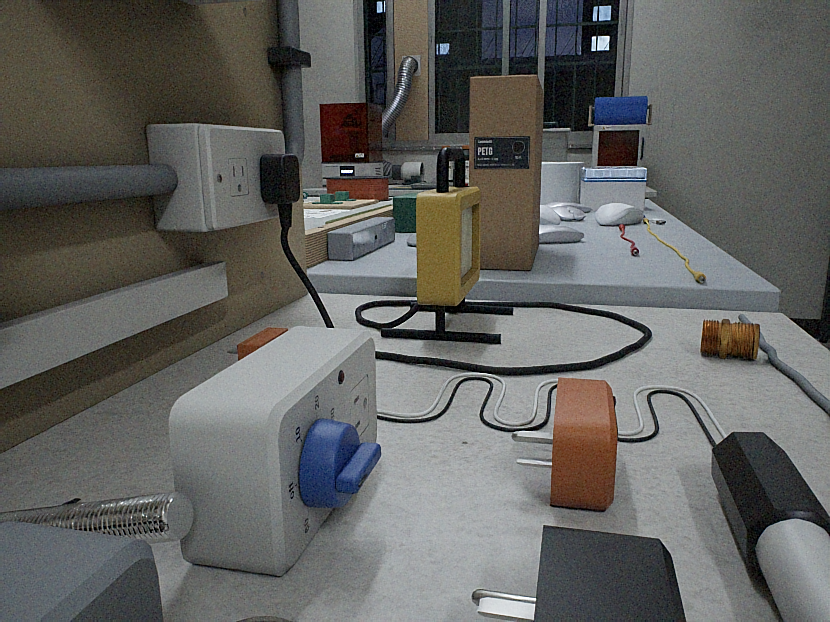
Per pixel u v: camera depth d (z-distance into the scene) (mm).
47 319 345
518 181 720
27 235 352
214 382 250
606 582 170
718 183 3203
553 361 485
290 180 509
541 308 651
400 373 462
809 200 3127
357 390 305
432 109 3472
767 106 3079
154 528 213
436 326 538
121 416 390
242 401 231
